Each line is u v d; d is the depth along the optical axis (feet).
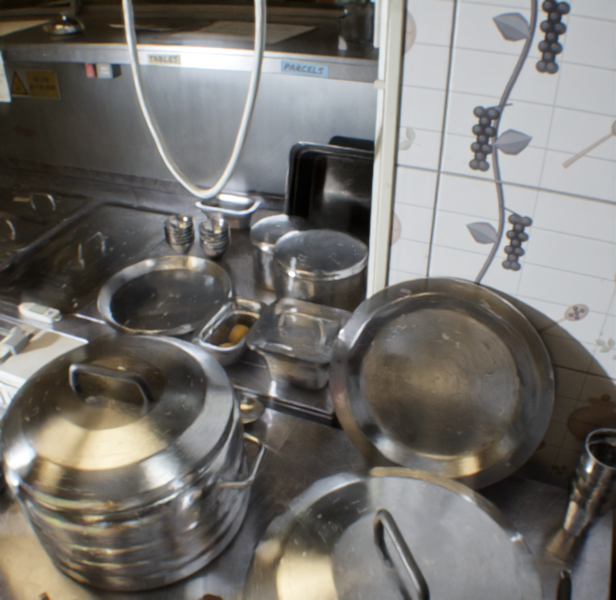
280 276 3.957
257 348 3.499
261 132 5.304
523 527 2.901
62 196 6.001
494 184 2.496
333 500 2.293
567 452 3.131
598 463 2.500
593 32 2.026
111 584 2.537
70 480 2.262
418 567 1.900
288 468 3.229
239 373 3.808
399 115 2.484
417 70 2.351
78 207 5.759
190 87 5.304
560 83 2.173
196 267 4.707
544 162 2.364
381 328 3.050
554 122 2.263
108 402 2.550
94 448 2.350
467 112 2.372
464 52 2.245
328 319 3.745
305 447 3.353
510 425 2.920
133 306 4.303
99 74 4.388
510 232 2.586
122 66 5.431
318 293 3.865
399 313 2.993
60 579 2.628
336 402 3.171
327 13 4.882
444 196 2.610
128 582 2.527
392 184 2.660
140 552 2.415
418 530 2.155
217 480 2.519
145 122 5.690
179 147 5.709
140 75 2.529
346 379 3.131
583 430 3.013
